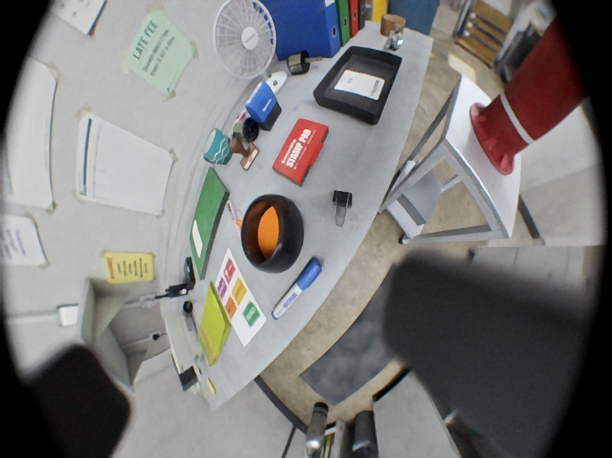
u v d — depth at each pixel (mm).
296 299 196
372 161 165
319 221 193
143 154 137
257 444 401
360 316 757
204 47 127
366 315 740
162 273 315
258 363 216
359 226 168
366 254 799
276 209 151
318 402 749
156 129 144
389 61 137
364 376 652
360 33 181
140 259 204
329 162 194
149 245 235
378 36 156
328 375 774
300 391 849
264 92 188
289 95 252
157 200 226
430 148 595
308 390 821
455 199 482
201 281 345
